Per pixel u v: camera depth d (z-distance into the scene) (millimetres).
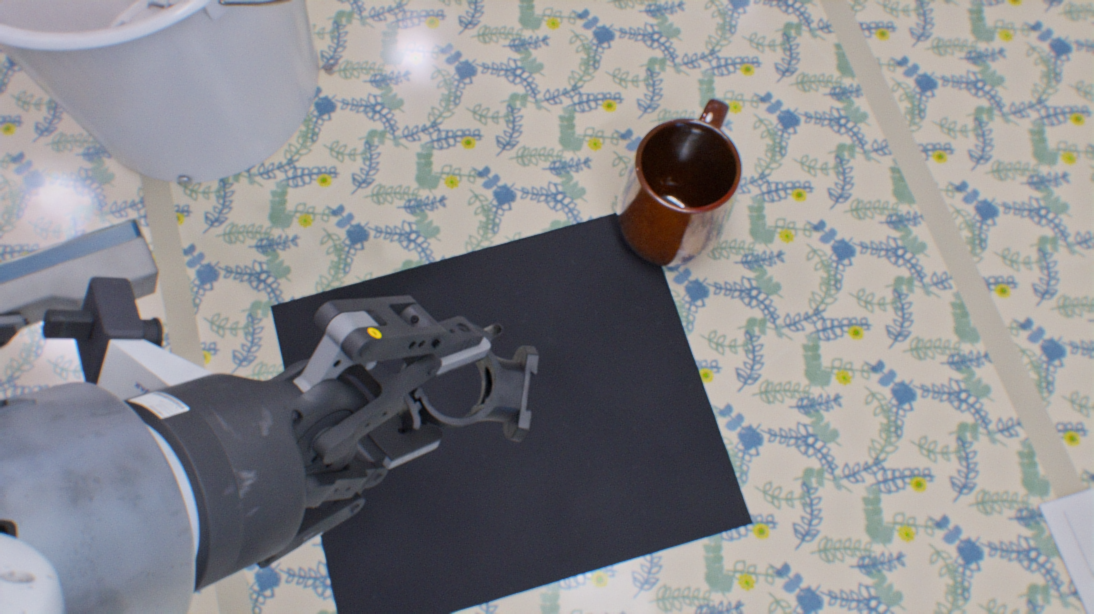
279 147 978
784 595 842
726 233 947
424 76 1006
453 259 940
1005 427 885
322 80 1006
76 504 333
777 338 914
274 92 904
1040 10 1020
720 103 868
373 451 514
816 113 987
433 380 903
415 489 872
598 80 1002
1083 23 1015
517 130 985
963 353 907
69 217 962
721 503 865
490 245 947
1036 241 940
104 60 756
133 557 343
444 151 979
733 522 860
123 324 442
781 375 903
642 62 1008
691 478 872
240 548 395
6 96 1006
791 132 980
